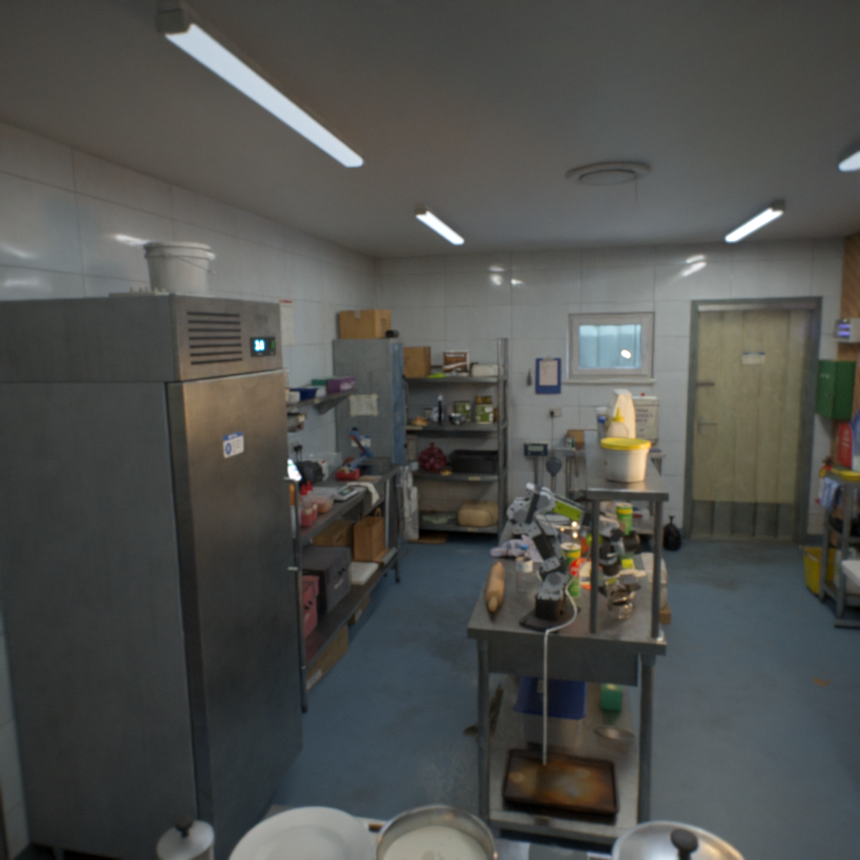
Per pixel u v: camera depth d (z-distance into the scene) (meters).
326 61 1.691
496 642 2.129
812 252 5.184
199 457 1.929
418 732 3.006
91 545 1.996
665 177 3.038
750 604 4.338
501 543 2.877
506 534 3.005
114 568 1.990
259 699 2.318
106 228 2.579
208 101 1.960
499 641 2.044
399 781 2.677
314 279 4.610
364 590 4.077
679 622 4.089
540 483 5.932
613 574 2.058
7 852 2.161
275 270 4.017
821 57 1.723
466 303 5.850
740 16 1.489
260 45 1.592
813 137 2.444
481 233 4.625
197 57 1.514
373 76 1.795
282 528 2.481
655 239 5.088
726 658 3.631
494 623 2.083
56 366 1.933
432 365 5.966
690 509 5.660
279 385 2.440
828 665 3.535
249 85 1.685
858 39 1.619
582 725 2.669
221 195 3.248
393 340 4.937
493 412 5.825
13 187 2.153
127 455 1.922
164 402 1.871
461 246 5.288
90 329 1.889
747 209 3.887
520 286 5.723
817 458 5.390
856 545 4.407
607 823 2.134
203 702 1.987
